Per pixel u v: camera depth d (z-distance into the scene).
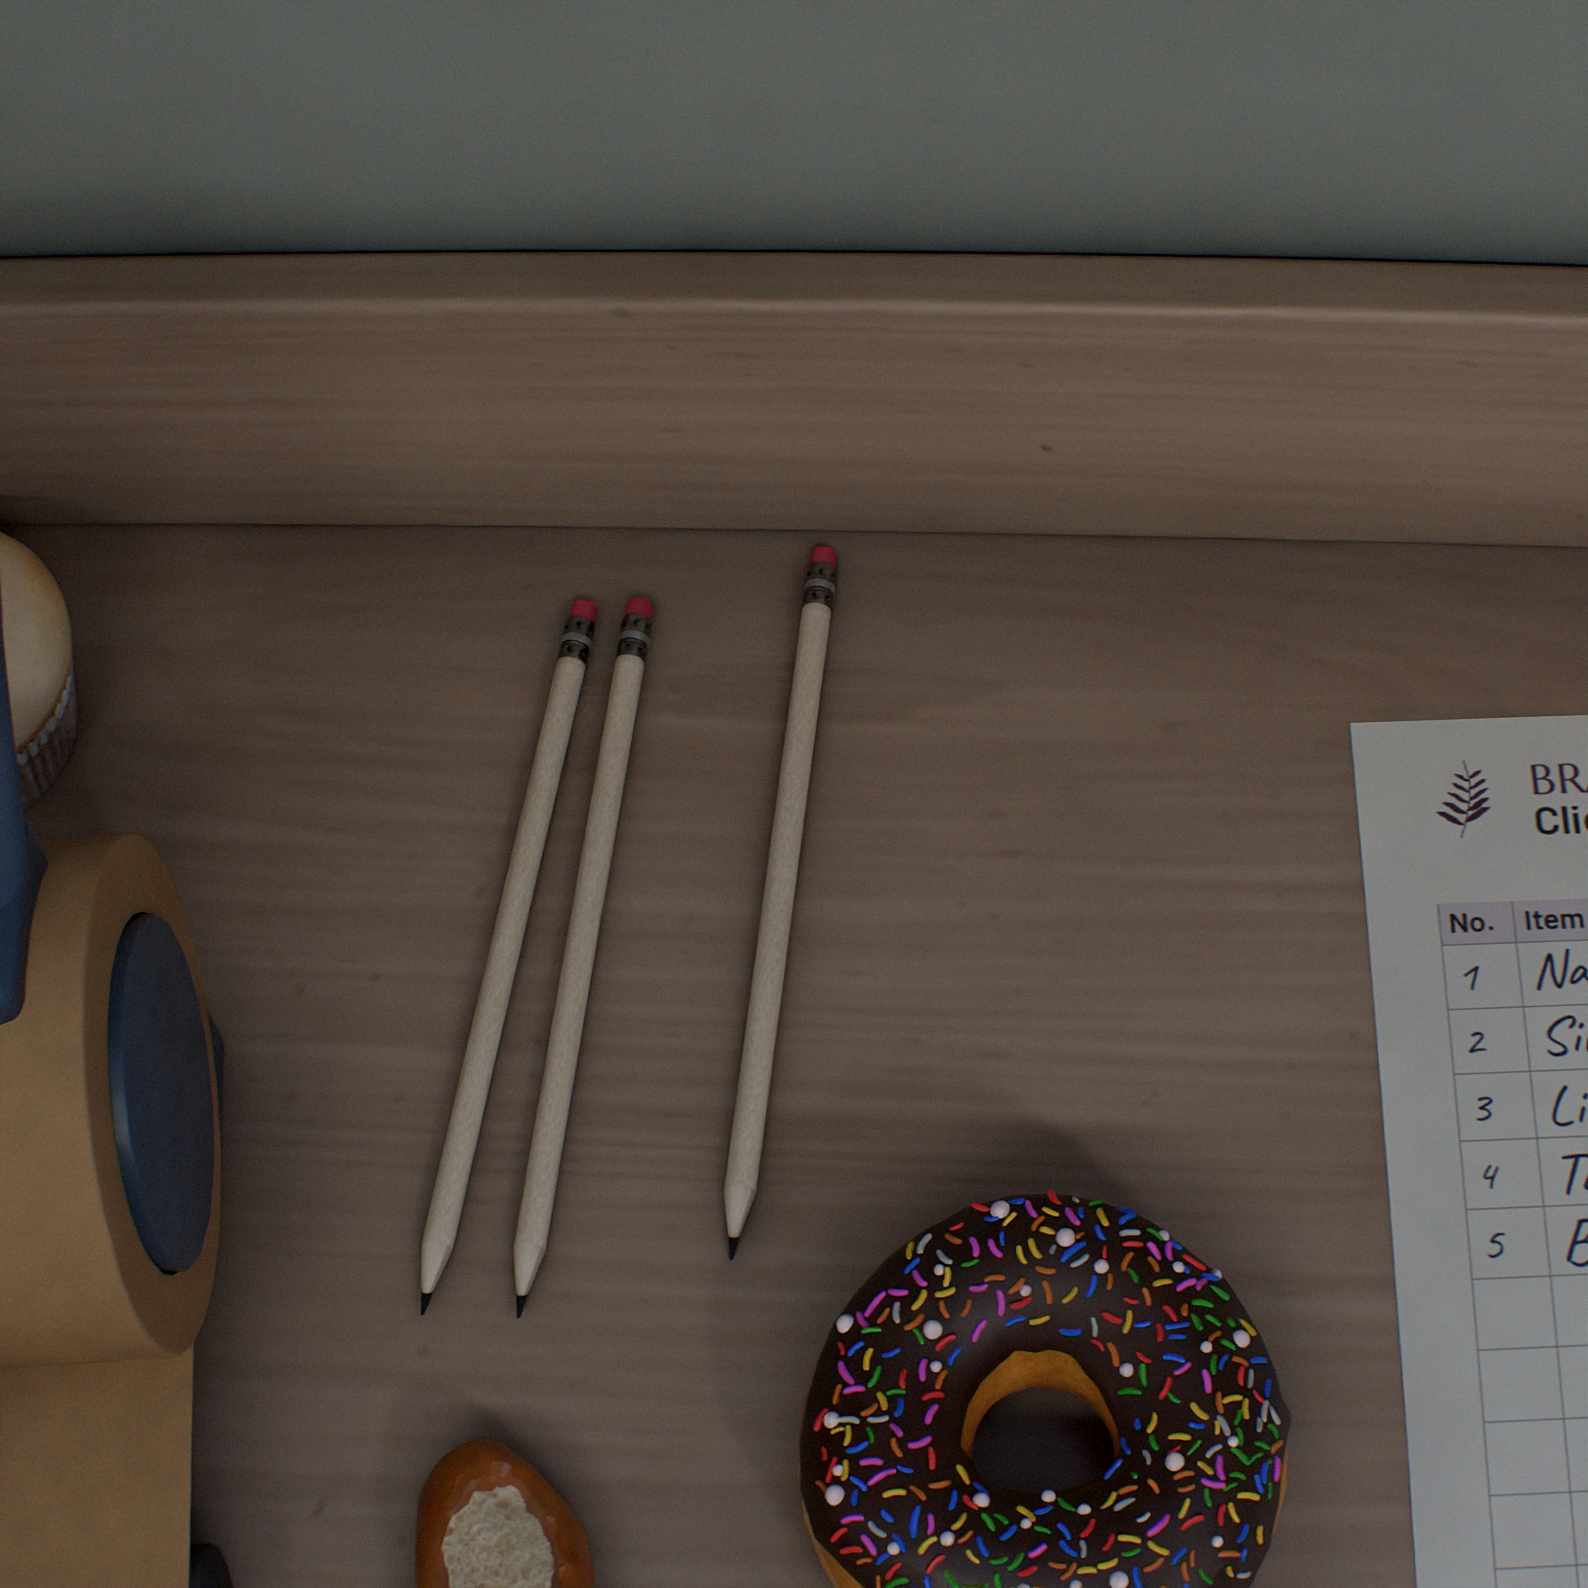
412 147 0.725
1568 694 0.767
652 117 0.711
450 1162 0.719
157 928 0.662
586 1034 0.741
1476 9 0.660
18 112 0.722
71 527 0.829
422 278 0.744
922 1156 0.719
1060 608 0.791
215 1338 0.709
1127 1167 0.713
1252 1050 0.725
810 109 0.705
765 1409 0.691
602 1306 0.706
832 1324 0.700
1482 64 0.674
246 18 0.691
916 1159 0.719
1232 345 0.730
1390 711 0.768
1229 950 0.739
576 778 0.777
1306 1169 0.709
